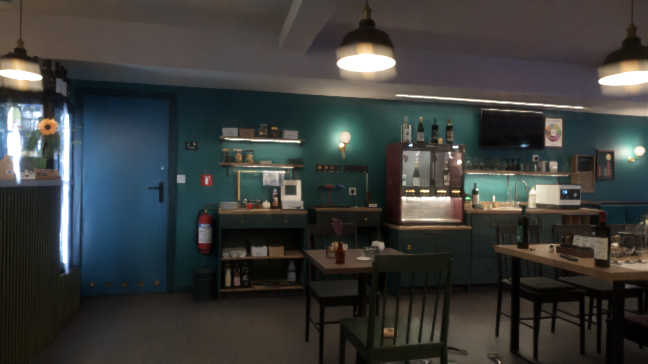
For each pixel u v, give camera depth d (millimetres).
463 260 4677
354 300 2838
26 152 3440
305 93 4788
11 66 2752
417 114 5146
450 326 3596
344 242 4945
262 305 4119
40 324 2913
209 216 4458
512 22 3578
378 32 2466
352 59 2745
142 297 4331
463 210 4774
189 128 4542
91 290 4335
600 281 3343
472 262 4703
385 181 5056
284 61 4009
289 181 4763
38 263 2866
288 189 4790
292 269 4708
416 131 5144
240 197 4669
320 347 2768
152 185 4462
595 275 2250
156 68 3820
